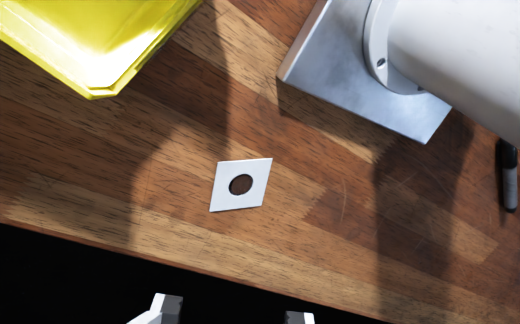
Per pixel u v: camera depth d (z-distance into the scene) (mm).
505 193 609
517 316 881
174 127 366
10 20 241
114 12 301
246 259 483
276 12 351
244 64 363
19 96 307
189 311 1809
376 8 358
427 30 338
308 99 407
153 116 354
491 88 298
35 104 314
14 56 293
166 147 373
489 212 637
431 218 586
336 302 597
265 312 2019
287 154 430
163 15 288
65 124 329
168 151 376
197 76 352
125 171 369
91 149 347
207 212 427
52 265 1433
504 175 586
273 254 497
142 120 352
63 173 348
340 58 379
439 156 526
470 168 564
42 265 1418
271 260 501
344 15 360
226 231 450
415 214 567
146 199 391
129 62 294
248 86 375
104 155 354
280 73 372
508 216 664
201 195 414
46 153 335
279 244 493
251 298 1928
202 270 464
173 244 430
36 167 337
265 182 436
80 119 332
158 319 246
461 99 328
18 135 320
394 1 360
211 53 347
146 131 358
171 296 260
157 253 428
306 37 358
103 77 293
